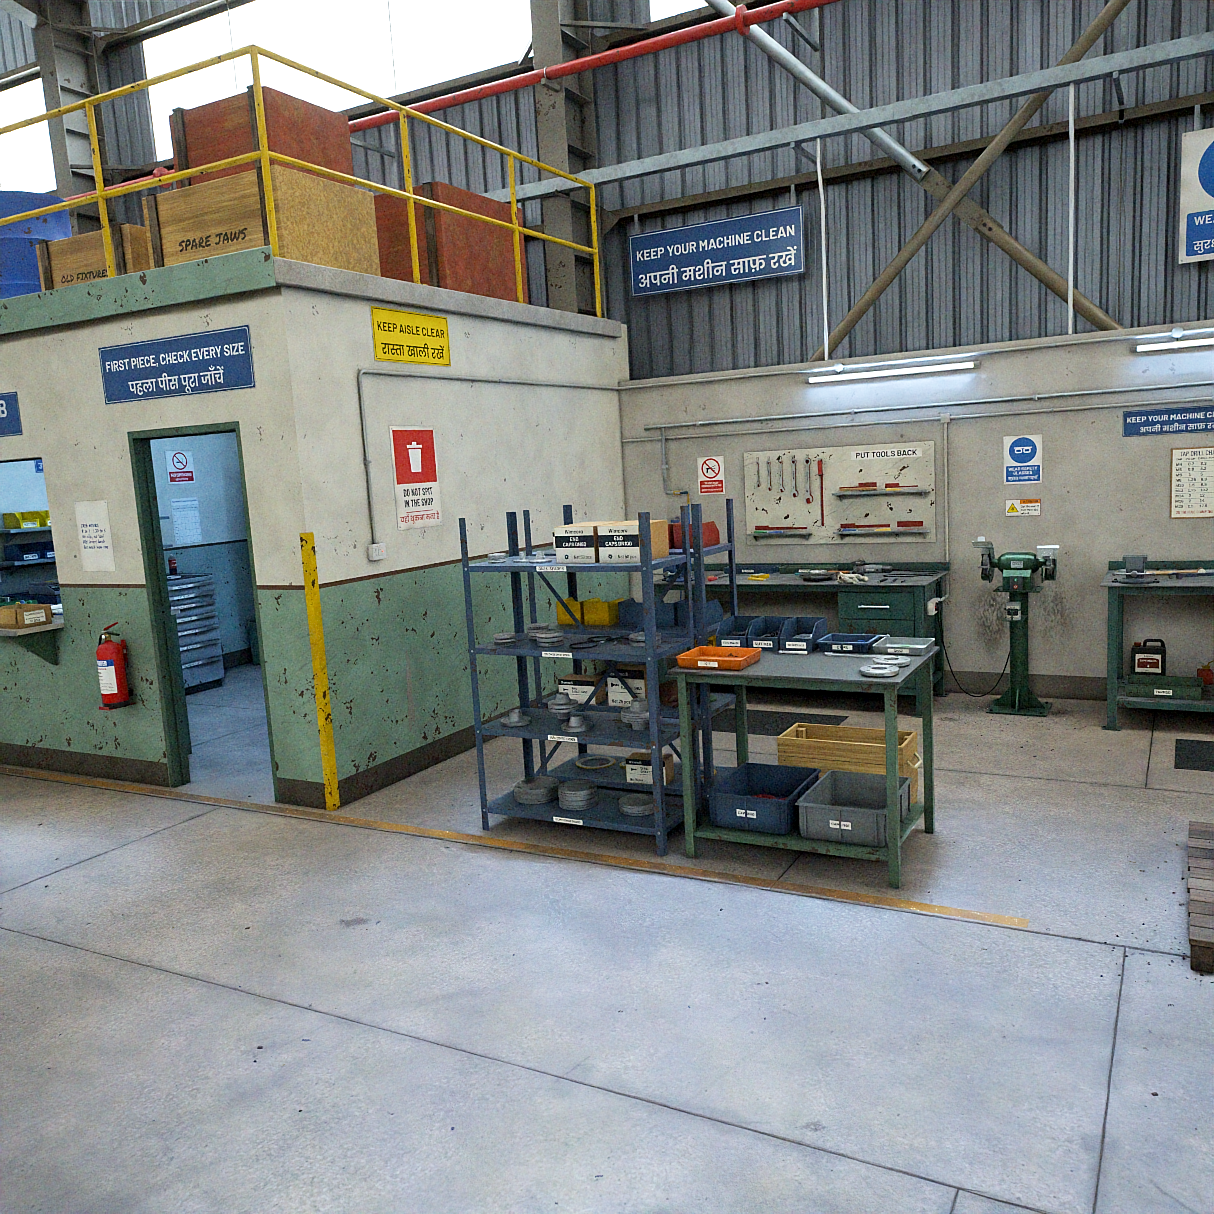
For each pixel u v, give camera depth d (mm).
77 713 6606
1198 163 6739
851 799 4866
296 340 5361
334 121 6277
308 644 5553
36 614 6433
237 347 5470
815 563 7767
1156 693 6247
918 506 7375
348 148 6383
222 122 6003
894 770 4167
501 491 6978
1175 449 6582
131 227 6398
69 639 6532
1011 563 6739
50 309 5972
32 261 7014
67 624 6519
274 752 5802
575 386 7756
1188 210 6800
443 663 6461
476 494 6733
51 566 8626
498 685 6983
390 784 6048
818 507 7723
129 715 6362
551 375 7503
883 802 4794
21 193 6946
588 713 5293
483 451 6793
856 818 4369
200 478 9897
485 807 5177
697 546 5024
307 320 5426
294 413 5356
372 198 6427
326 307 5543
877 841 4343
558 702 5188
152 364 5797
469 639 5069
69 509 6341
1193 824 4453
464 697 6655
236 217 5942
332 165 6267
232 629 10254
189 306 5599
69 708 6638
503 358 6975
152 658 6180
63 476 6320
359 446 5777
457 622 6579
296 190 5885
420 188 6984
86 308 5825
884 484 7466
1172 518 6646
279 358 5347
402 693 6127
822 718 6942
